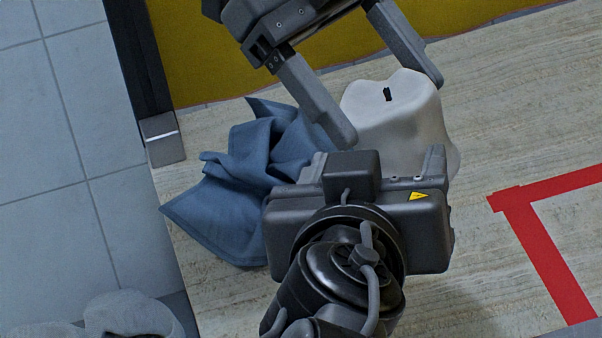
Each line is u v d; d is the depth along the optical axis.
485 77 1.820
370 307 0.961
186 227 1.705
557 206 1.634
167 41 1.823
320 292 0.972
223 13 1.257
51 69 2.562
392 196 1.089
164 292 2.825
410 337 1.529
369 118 1.233
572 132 1.720
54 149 2.635
